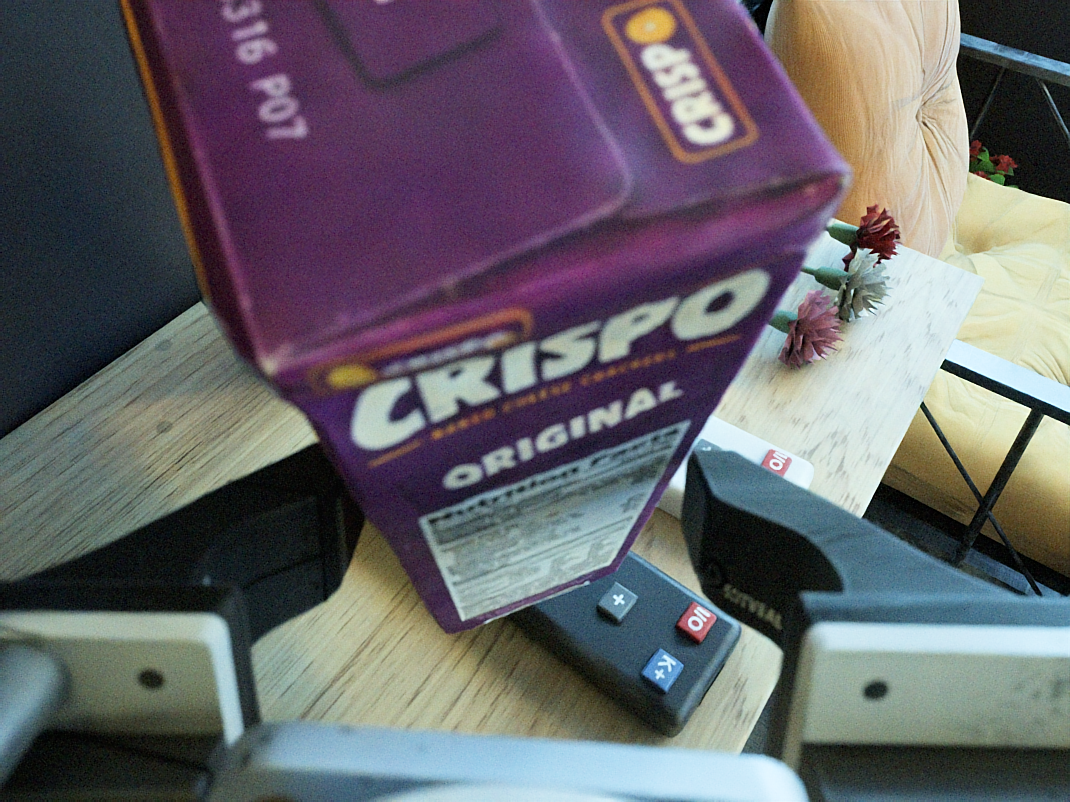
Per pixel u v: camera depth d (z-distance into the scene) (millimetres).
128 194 388
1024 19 1513
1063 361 1035
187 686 90
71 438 383
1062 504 916
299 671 317
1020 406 979
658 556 354
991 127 1659
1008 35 1543
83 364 411
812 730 93
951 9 969
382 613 333
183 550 121
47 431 386
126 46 354
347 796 72
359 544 353
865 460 390
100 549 121
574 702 313
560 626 311
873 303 443
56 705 88
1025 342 1057
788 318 416
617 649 306
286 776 71
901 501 1055
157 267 421
